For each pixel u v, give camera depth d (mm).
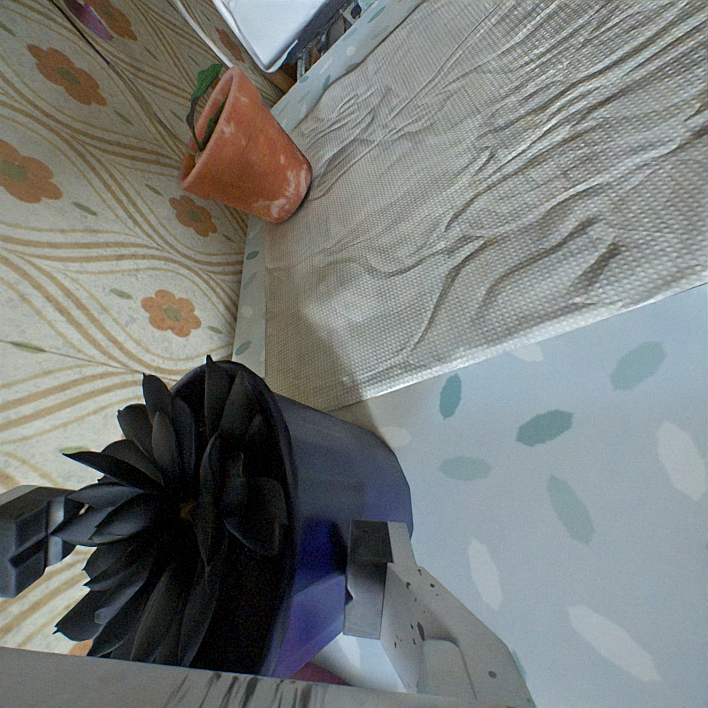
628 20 137
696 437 88
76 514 85
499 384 123
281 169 223
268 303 238
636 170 117
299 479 75
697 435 88
